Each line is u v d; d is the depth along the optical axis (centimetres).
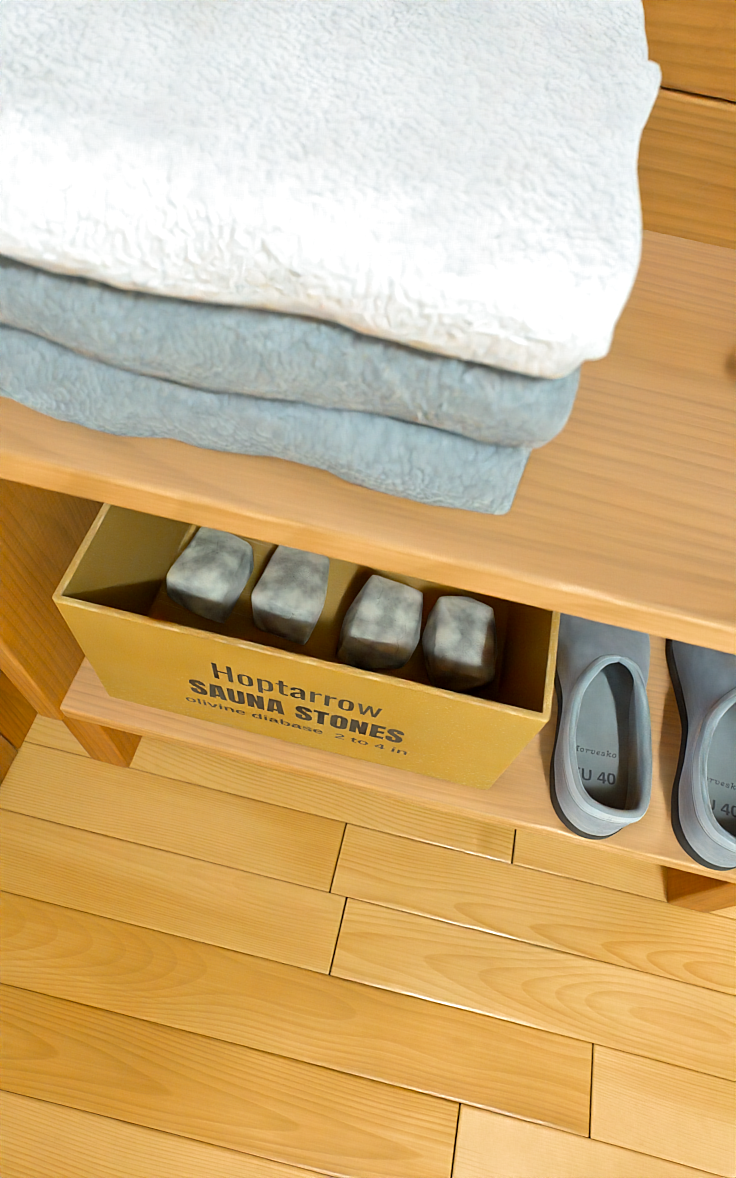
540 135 20.5
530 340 18.5
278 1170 52.8
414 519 27.0
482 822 67.8
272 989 58.8
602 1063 58.4
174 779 67.0
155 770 67.3
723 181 36.9
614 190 19.5
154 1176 52.0
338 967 60.1
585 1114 56.5
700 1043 59.9
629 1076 58.1
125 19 21.2
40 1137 52.5
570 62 23.6
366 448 24.8
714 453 30.5
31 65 20.0
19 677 47.7
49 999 56.9
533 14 25.3
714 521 28.5
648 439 30.5
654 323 34.9
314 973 59.7
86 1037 55.9
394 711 44.0
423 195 18.3
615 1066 58.3
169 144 18.3
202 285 20.1
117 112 19.5
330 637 57.9
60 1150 52.3
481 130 20.6
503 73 22.6
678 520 28.3
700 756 51.3
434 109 20.9
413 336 19.4
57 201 18.5
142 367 23.1
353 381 22.4
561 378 21.5
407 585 61.3
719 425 31.5
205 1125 53.7
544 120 21.1
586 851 67.3
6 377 25.8
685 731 56.3
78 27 21.2
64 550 48.2
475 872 65.3
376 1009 58.8
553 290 17.6
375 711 44.7
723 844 48.5
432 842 66.4
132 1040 56.0
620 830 52.6
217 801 66.3
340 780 52.7
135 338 22.3
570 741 50.9
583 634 54.8
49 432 27.4
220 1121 54.0
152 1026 56.6
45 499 44.2
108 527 45.8
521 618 54.5
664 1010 60.9
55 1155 52.1
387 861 65.0
